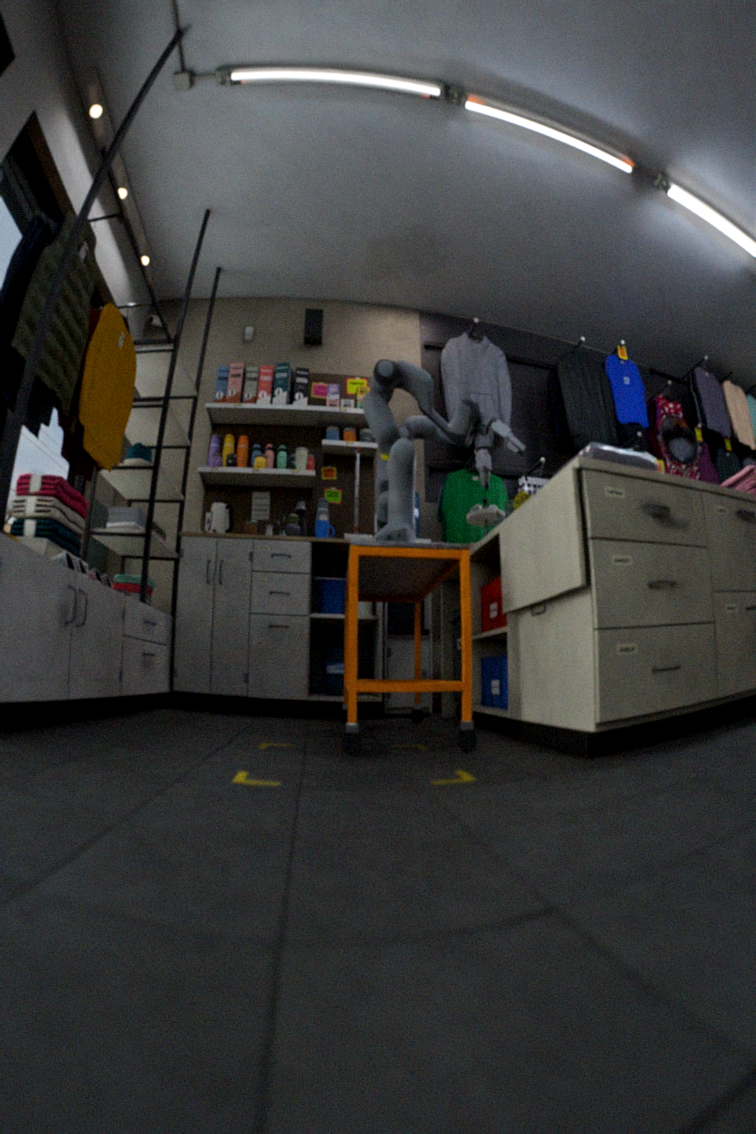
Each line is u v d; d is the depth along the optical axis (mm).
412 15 1478
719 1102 96
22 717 1048
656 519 1251
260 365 3356
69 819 532
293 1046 217
